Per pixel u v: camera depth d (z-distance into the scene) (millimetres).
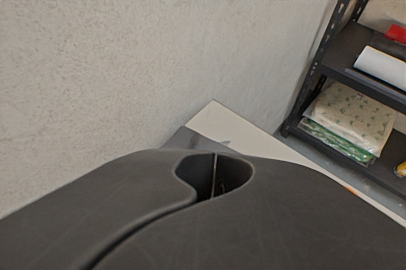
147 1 214
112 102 247
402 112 780
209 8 286
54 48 174
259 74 561
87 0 174
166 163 54
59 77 189
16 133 186
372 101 1151
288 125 1223
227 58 392
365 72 827
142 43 235
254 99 641
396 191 1073
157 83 287
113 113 257
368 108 1115
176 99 339
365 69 796
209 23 303
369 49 770
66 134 224
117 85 240
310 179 56
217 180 93
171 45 270
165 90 307
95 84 218
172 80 307
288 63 713
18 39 154
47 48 170
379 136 1033
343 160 1151
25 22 152
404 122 1205
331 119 1074
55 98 195
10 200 215
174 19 251
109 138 273
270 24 453
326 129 1120
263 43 477
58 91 194
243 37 396
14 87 167
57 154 228
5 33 147
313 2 583
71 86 201
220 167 90
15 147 192
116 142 287
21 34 154
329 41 760
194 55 315
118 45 215
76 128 229
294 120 1247
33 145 203
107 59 214
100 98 232
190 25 276
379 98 796
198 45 310
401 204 1155
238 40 388
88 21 182
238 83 489
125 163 50
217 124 365
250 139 353
